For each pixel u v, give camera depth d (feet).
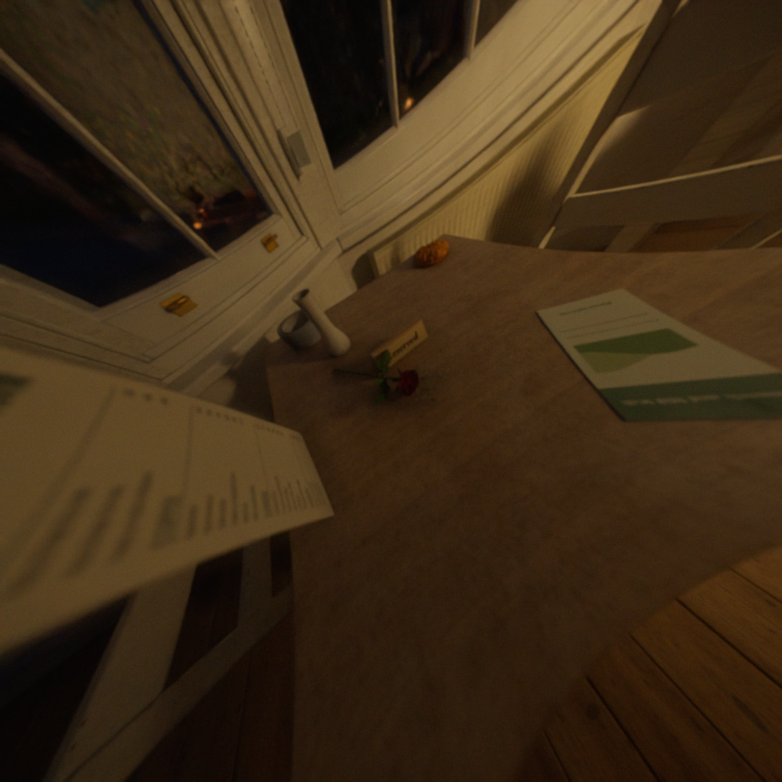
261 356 1.860
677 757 1.734
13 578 0.254
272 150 1.683
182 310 1.410
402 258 2.558
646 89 1.343
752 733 1.743
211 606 2.872
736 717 1.763
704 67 1.246
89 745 0.778
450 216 2.535
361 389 1.043
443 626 0.523
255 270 1.728
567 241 4.285
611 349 0.777
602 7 2.585
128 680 0.840
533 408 0.735
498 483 0.638
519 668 0.476
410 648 0.524
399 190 2.351
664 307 0.821
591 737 1.787
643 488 0.564
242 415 0.668
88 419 0.374
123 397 0.435
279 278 1.862
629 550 0.517
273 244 1.810
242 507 0.437
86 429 0.362
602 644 0.471
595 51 2.789
